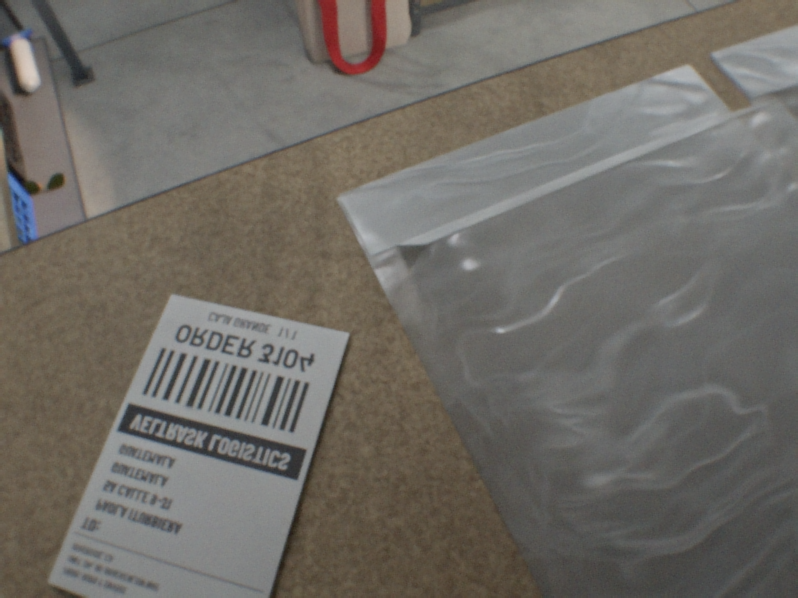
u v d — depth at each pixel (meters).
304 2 1.913
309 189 0.358
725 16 0.430
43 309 0.323
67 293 0.327
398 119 0.381
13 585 0.263
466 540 0.276
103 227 0.346
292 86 2.113
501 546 0.275
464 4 2.196
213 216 0.349
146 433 0.293
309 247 0.341
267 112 2.061
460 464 0.291
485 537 0.277
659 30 0.421
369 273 0.334
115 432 0.294
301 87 2.112
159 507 0.277
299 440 0.290
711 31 0.422
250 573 0.263
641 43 0.415
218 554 0.267
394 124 0.379
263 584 0.261
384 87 2.114
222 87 2.111
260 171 0.363
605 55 0.409
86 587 0.261
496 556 0.273
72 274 0.332
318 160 0.367
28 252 0.338
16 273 0.332
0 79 1.867
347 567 0.270
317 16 1.970
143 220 0.348
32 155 1.733
